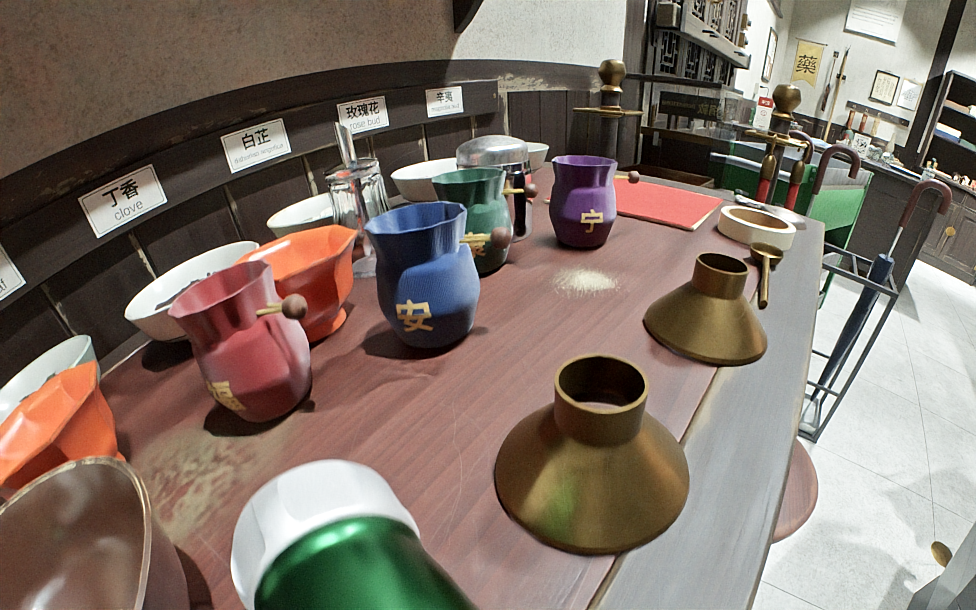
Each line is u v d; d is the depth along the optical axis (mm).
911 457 1257
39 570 109
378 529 109
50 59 117
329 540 99
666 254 370
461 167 320
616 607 152
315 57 327
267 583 92
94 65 150
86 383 164
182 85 229
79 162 187
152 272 309
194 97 247
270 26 260
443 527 173
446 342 250
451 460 197
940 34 1742
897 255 1984
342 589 88
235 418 217
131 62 175
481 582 158
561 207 335
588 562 165
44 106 135
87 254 231
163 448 201
